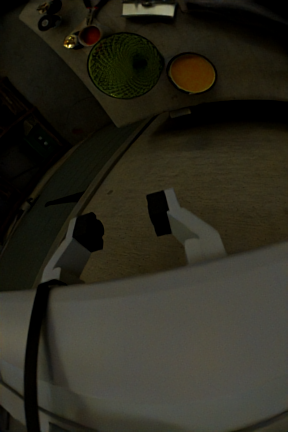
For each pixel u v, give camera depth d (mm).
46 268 70
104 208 366
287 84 81
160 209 68
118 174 426
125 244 272
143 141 485
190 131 382
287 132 199
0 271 708
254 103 326
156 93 245
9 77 542
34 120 1106
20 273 478
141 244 254
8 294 61
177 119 483
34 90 801
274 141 211
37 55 399
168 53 139
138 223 282
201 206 232
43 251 438
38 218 656
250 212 184
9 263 637
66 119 1191
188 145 343
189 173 285
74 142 1515
